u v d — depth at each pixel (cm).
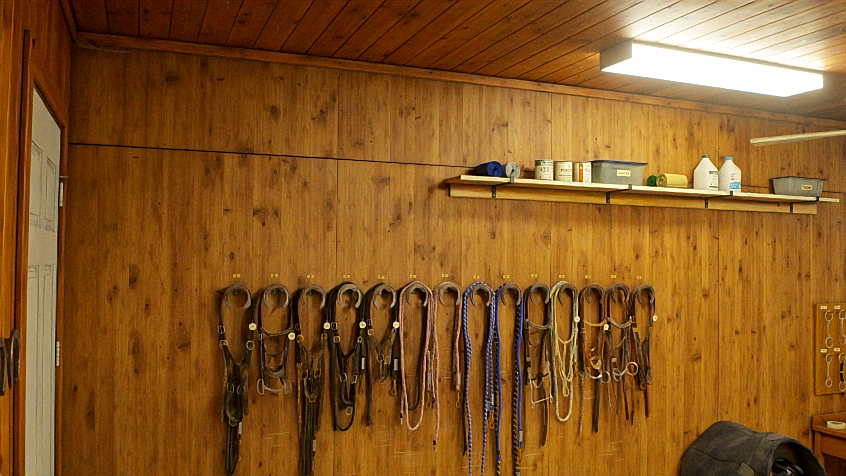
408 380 364.9
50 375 268.0
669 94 420.4
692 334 433.2
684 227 432.7
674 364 427.6
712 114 443.2
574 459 400.3
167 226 323.8
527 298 384.9
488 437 380.7
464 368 374.6
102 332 312.5
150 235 321.0
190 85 328.8
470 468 368.6
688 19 288.5
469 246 379.2
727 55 337.9
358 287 349.0
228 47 333.8
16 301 184.4
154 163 322.3
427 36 317.5
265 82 341.6
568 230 402.1
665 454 423.9
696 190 410.1
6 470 174.3
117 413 314.0
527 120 393.9
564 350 395.1
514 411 384.1
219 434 329.9
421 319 368.3
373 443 357.2
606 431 408.6
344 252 354.1
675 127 432.1
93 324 311.3
